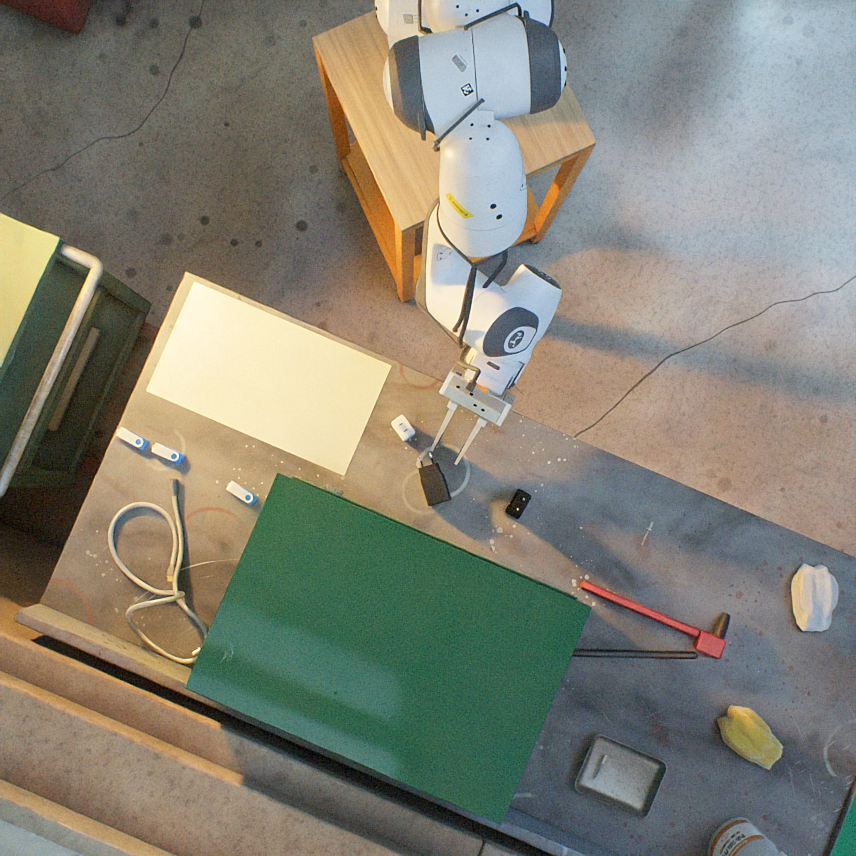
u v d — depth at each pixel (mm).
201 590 1824
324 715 1598
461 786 1594
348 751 1596
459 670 1603
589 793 1794
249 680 1600
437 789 1594
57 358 1872
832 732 1819
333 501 1613
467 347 1728
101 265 1887
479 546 1831
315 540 1610
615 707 1819
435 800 1711
